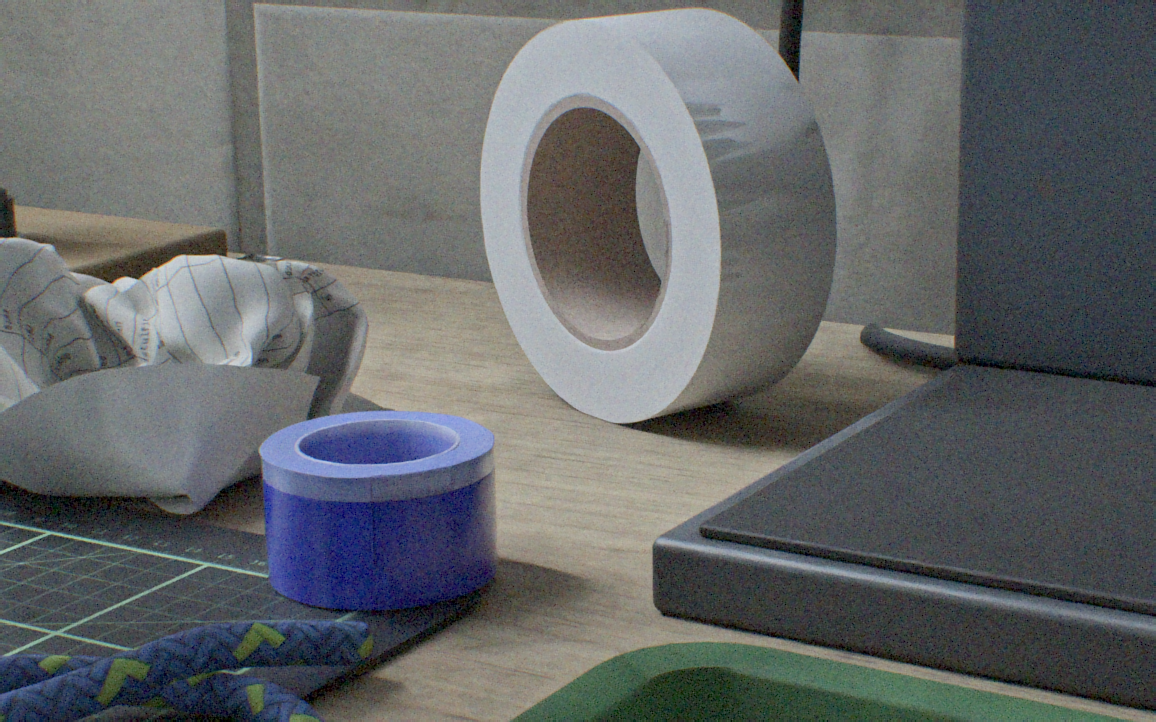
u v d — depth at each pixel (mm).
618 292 689
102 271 827
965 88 627
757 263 618
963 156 632
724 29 642
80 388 572
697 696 364
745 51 635
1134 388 608
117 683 436
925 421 582
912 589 477
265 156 922
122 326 603
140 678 439
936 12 761
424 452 546
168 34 933
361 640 475
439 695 471
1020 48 617
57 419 575
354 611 512
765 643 495
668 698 362
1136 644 454
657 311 636
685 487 602
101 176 970
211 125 932
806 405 676
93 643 497
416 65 874
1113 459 547
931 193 776
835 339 753
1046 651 464
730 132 614
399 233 896
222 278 604
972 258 638
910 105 773
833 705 354
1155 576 469
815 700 355
